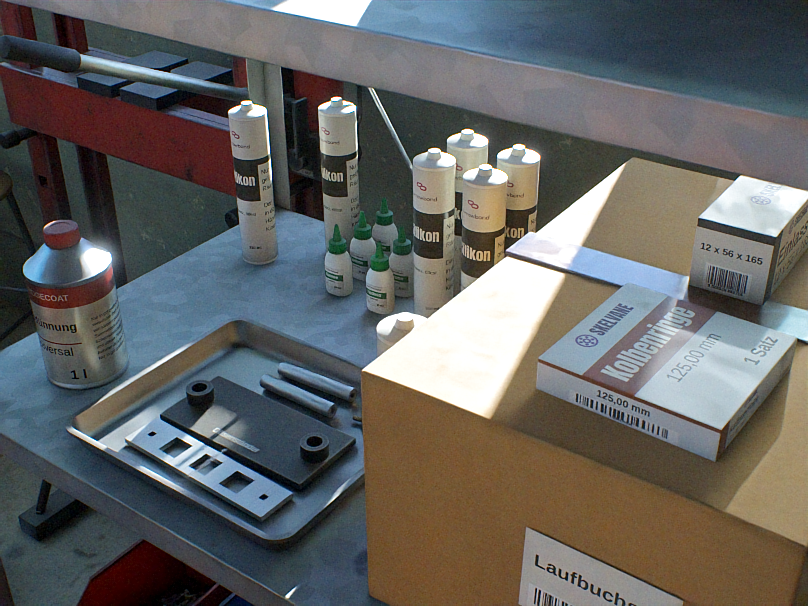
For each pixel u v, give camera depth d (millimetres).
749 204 881
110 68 1390
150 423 1114
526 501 747
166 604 1513
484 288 896
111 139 2029
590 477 702
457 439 762
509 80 549
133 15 704
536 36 576
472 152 1236
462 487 781
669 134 508
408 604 886
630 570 717
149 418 1135
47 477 1097
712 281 878
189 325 1303
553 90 535
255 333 1249
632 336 776
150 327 1300
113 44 2617
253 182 1373
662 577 703
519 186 1204
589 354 756
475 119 2054
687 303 816
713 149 497
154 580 1529
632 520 697
